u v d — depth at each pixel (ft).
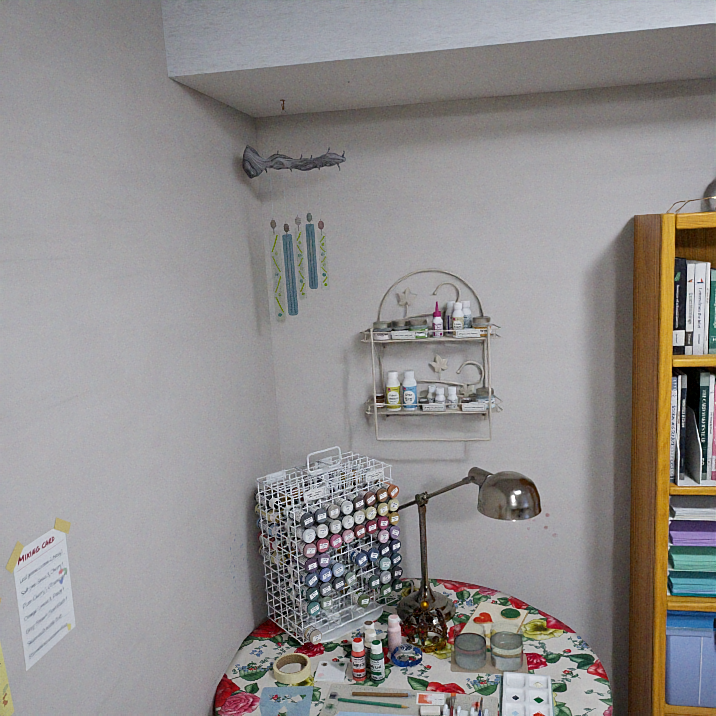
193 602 5.273
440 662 5.842
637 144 6.429
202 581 5.447
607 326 6.761
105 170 4.184
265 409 7.099
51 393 3.613
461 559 7.438
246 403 6.542
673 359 5.703
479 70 5.410
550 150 6.564
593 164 6.522
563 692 5.388
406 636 6.246
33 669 3.419
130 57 4.517
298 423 7.476
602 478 7.031
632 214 6.543
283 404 7.466
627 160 6.467
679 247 6.448
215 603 5.693
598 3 4.503
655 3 4.449
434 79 5.649
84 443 3.898
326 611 6.585
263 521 6.428
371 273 7.056
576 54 5.060
